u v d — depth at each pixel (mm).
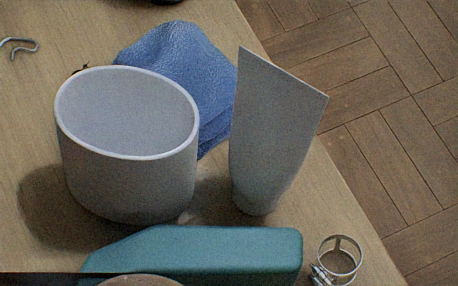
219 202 638
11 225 618
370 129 1543
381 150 1525
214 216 633
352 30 1644
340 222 638
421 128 1552
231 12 721
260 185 580
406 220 1464
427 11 1679
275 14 1648
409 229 1457
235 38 709
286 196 645
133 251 569
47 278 556
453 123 1562
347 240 606
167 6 719
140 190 561
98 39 698
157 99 577
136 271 563
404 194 1487
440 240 1451
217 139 657
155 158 528
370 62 1612
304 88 505
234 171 587
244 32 712
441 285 1414
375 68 1606
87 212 627
